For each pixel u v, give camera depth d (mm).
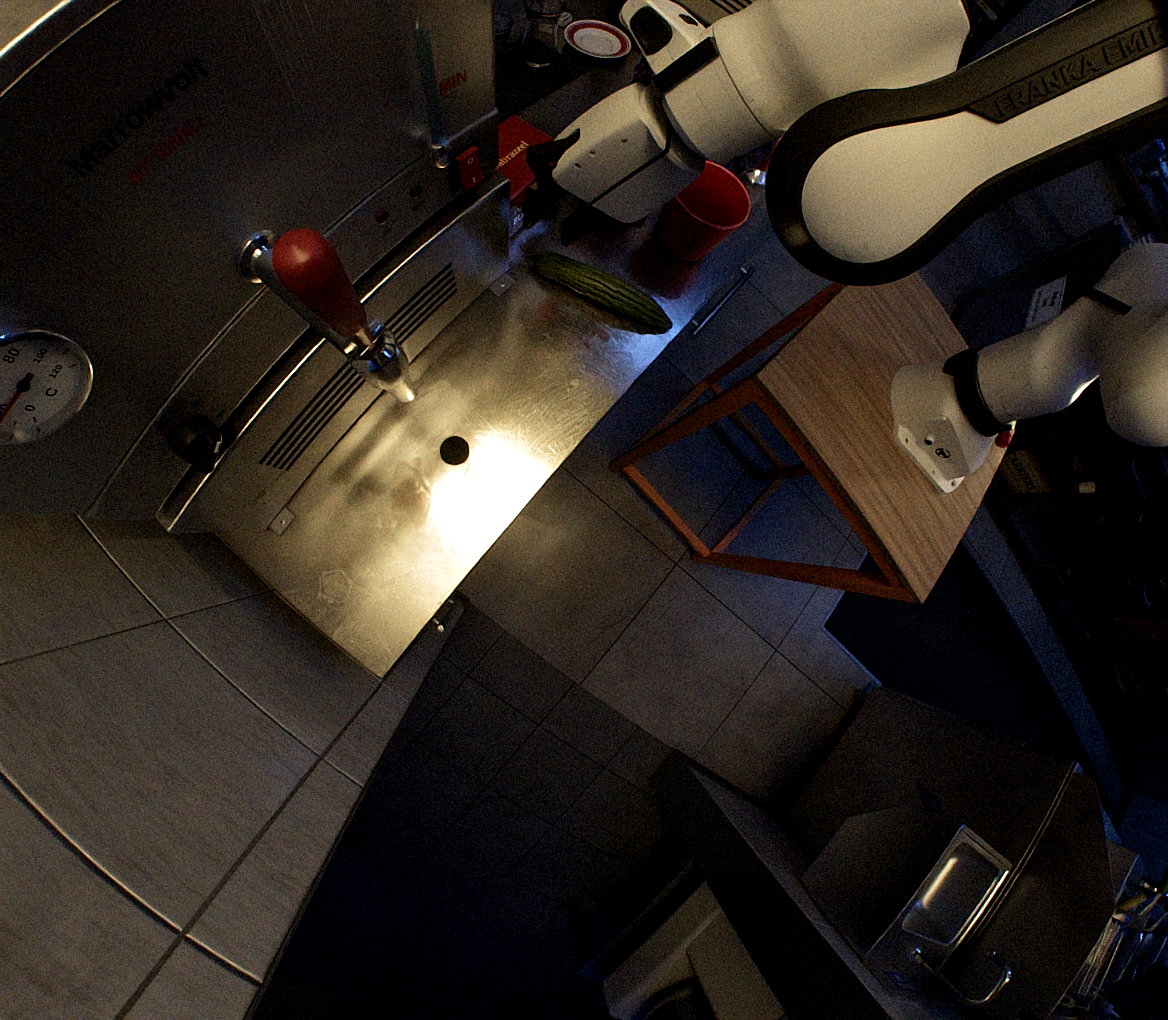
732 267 533
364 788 324
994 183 123
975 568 1796
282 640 419
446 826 1246
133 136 93
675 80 202
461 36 172
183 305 168
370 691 475
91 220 100
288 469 367
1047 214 1994
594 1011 1305
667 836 1405
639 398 1445
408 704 516
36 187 75
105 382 151
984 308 1571
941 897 716
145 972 95
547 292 479
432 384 448
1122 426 264
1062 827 658
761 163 522
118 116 83
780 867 865
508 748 1306
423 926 1198
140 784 168
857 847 767
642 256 506
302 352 285
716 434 1499
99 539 282
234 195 150
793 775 1525
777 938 644
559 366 479
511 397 466
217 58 96
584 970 1023
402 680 562
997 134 110
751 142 228
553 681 1347
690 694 1442
